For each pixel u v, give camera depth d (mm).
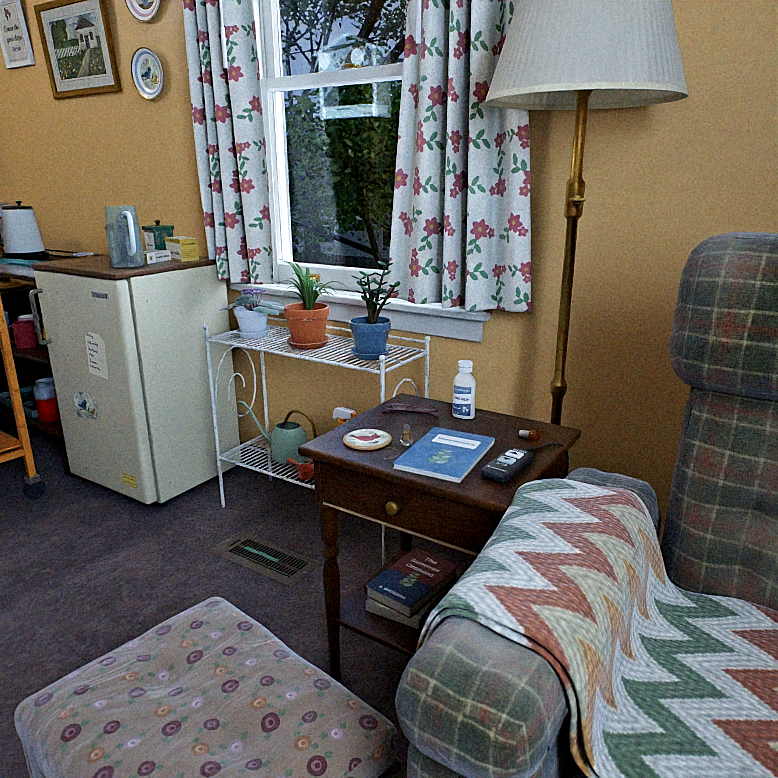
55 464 2602
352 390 2206
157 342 2098
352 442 1286
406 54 1690
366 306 2022
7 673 1511
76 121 2635
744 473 972
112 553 1988
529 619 724
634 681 822
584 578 804
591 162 1579
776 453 949
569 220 1409
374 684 1472
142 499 2187
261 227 2112
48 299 2172
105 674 971
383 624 1401
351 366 1760
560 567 821
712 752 722
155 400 2130
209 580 1853
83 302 2061
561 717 692
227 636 1047
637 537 931
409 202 1800
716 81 1393
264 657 999
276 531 2105
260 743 858
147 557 1966
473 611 746
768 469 958
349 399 2224
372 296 1801
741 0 1332
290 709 903
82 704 913
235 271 2209
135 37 2321
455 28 1563
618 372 1683
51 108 2703
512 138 1571
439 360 1978
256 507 2258
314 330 1906
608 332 1669
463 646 709
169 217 2481
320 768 822
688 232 1503
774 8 1306
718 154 1428
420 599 1400
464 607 746
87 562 1942
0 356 2924
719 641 891
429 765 705
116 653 1024
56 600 1769
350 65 1948
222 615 1096
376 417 1439
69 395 2267
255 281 2168
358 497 1259
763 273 929
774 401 978
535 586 782
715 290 965
